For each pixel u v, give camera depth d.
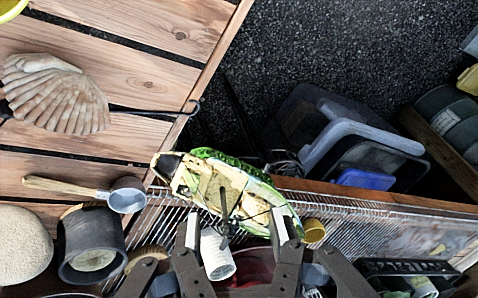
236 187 0.301
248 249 0.861
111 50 0.482
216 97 1.658
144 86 0.531
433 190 2.441
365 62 1.814
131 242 0.758
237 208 0.297
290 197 0.894
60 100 0.439
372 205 1.061
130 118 0.558
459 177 1.815
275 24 1.516
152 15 0.469
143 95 0.539
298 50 1.640
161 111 0.566
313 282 0.227
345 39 1.684
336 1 1.538
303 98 1.836
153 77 0.526
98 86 0.508
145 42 0.489
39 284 0.621
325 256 0.220
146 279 0.208
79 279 0.631
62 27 0.446
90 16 0.447
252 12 1.448
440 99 2.041
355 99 1.962
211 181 0.299
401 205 1.128
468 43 1.946
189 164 0.284
